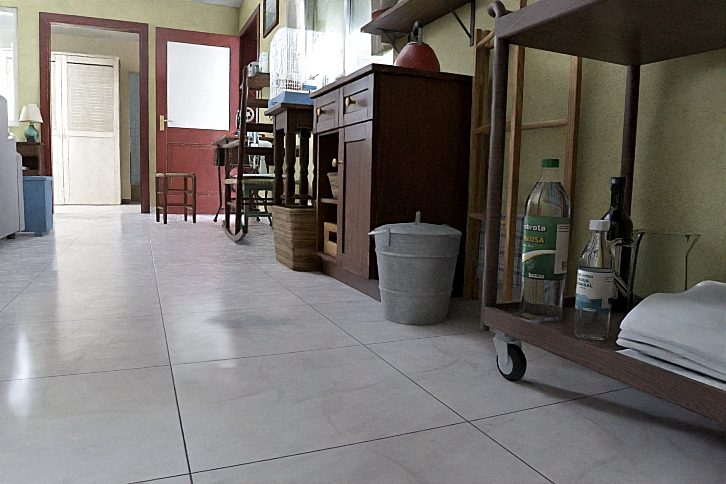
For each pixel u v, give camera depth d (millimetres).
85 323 1385
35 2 5173
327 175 2169
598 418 887
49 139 5381
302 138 2995
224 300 1709
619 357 772
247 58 5927
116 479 665
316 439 796
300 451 758
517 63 1310
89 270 2182
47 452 722
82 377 1007
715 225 1060
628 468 724
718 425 859
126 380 1002
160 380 1010
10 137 5025
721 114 1040
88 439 766
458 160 1786
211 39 5705
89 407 875
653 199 1194
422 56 1746
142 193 5823
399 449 772
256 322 1452
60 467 685
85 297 1687
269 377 1046
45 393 923
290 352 1205
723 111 1036
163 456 729
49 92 5328
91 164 7295
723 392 629
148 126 5756
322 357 1177
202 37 5664
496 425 857
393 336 1355
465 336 1370
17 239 3180
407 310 1462
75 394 926
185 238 3475
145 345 1220
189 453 740
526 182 1598
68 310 1514
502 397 974
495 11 1027
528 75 1574
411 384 1030
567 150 1389
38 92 5287
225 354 1177
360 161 1757
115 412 861
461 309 1671
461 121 1773
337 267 2107
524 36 991
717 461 740
